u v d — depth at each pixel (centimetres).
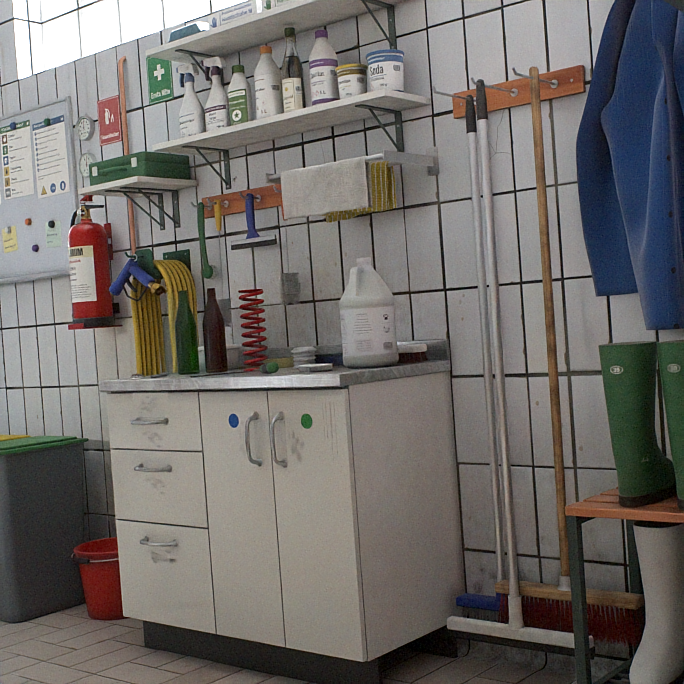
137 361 373.7
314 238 336.8
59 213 417.6
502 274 294.3
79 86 407.2
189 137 338.3
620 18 259.0
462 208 301.3
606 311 275.4
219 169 362.0
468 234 300.5
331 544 275.7
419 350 298.0
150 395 317.6
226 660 313.5
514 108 288.9
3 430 453.2
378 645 276.1
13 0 432.1
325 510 276.3
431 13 304.0
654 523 263.7
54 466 387.5
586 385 280.2
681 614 251.7
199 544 307.7
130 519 326.9
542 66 282.8
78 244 386.7
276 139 344.6
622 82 257.5
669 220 245.0
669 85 247.2
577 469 283.2
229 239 360.7
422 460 294.6
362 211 313.1
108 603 370.4
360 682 281.3
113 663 322.0
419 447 293.7
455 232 303.3
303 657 293.8
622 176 259.2
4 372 450.5
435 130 305.5
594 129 264.3
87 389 414.8
